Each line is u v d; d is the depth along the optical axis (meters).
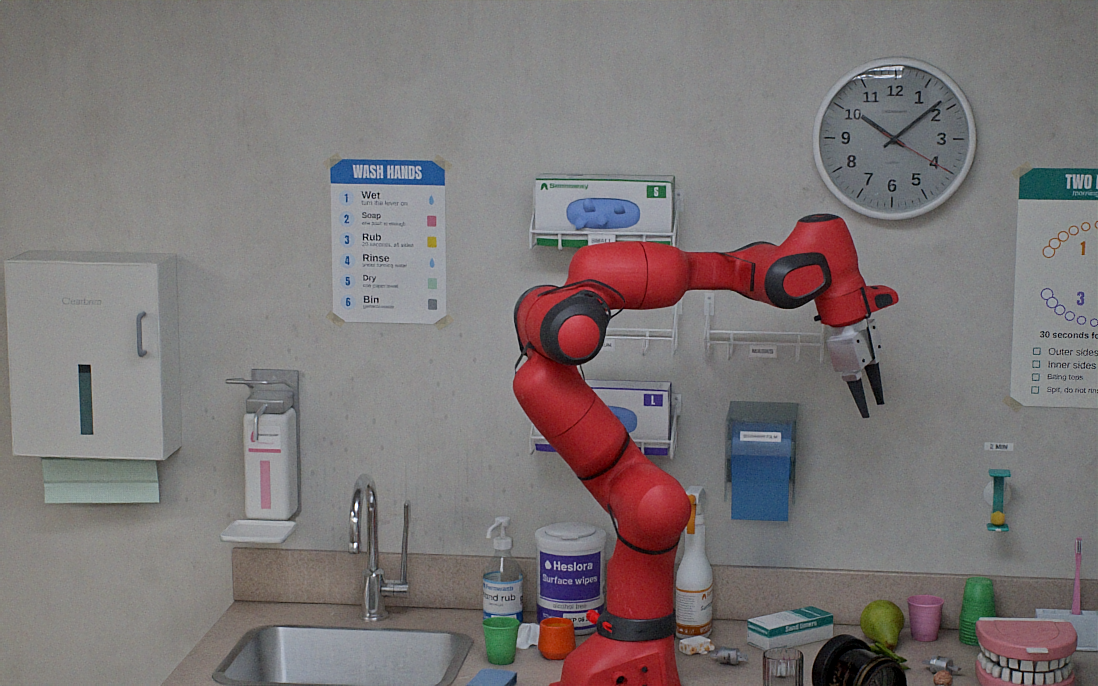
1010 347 4.255
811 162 4.237
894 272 4.256
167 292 4.366
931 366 4.280
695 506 4.234
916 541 4.345
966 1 4.150
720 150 4.253
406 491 4.450
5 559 4.578
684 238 4.292
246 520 4.397
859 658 3.887
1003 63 4.162
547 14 4.246
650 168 4.275
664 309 4.321
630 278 3.815
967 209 4.218
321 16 4.299
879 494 4.337
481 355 4.382
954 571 4.347
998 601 4.326
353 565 4.471
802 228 3.935
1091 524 4.298
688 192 4.275
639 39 4.234
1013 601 4.323
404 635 4.315
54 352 4.354
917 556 4.350
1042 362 4.251
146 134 4.382
